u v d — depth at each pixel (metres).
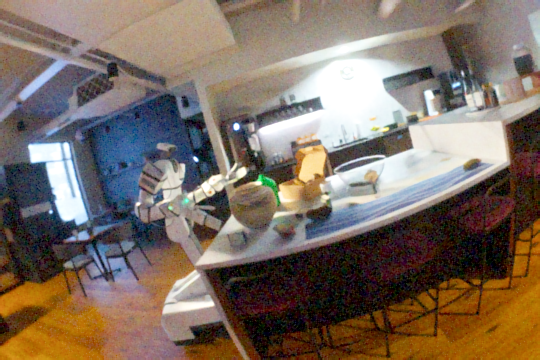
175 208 1.155
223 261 0.984
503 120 0.844
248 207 1.234
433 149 1.625
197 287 1.436
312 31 3.601
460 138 1.243
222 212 5.299
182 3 1.987
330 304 1.240
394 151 3.542
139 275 2.671
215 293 1.005
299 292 0.912
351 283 1.227
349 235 0.932
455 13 3.325
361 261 1.000
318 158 1.800
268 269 1.270
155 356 1.149
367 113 4.202
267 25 3.664
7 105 2.429
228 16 3.660
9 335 0.958
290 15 3.627
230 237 1.131
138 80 3.191
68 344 1.133
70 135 5.297
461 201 1.101
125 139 5.903
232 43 3.315
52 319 1.480
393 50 4.123
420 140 1.810
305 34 3.613
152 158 5.829
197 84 3.785
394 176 1.424
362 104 4.208
